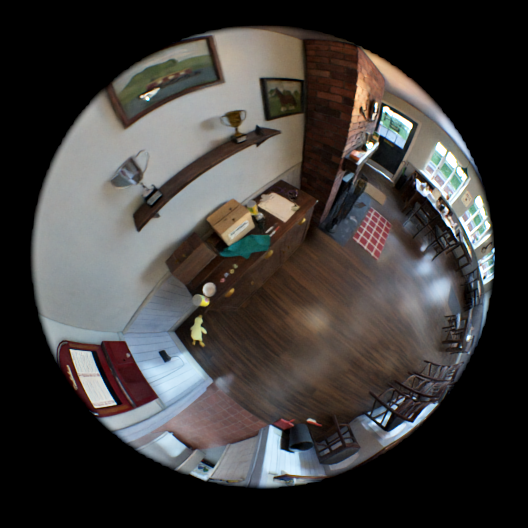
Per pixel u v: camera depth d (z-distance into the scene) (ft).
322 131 2.792
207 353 5.042
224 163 2.532
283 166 3.965
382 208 6.878
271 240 3.429
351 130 2.297
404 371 3.057
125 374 1.356
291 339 5.024
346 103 1.555
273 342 5.055
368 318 4.832
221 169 2.595
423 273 4.905
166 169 1.733
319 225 6.758
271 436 2.454
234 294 3.971
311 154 3.793
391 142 5.315
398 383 2.629
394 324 4.402
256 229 3.591
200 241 2.602
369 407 2.721
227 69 0.774
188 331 5.476
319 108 2.164
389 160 6.728
